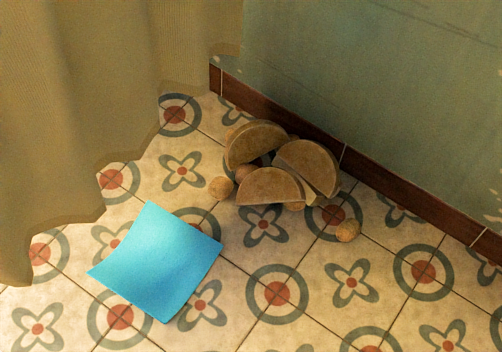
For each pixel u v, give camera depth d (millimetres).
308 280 1137
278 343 1074
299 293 1123
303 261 1156
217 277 1130
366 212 1216
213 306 1101
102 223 1172
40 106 662
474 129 960
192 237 1152
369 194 1238
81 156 762
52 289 1100
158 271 1125
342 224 1156
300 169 1172
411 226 1206
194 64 908
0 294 1092
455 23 839
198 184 1227
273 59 1137
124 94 795
